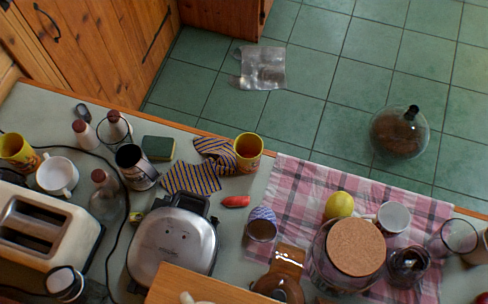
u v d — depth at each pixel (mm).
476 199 2196
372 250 990
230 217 1246
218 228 1234
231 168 1305
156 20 2310
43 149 1342
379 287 1162
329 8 2713
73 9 1597
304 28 2652
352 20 2672
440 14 2683
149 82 2457
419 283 1165
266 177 1295
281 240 1216
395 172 2261
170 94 2471
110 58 1959
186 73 2528
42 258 1019
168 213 1149
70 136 1359
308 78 2504
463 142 2326
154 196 1275
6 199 1079
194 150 1334
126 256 1130
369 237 1002
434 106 2418
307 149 2322
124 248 1214
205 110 2426
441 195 2207
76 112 1394
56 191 1234
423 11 2694
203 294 710
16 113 1395
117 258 1203
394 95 2450
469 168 2265
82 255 1116
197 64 2553
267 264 1190
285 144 2334
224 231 1230
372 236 1003
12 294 1167
